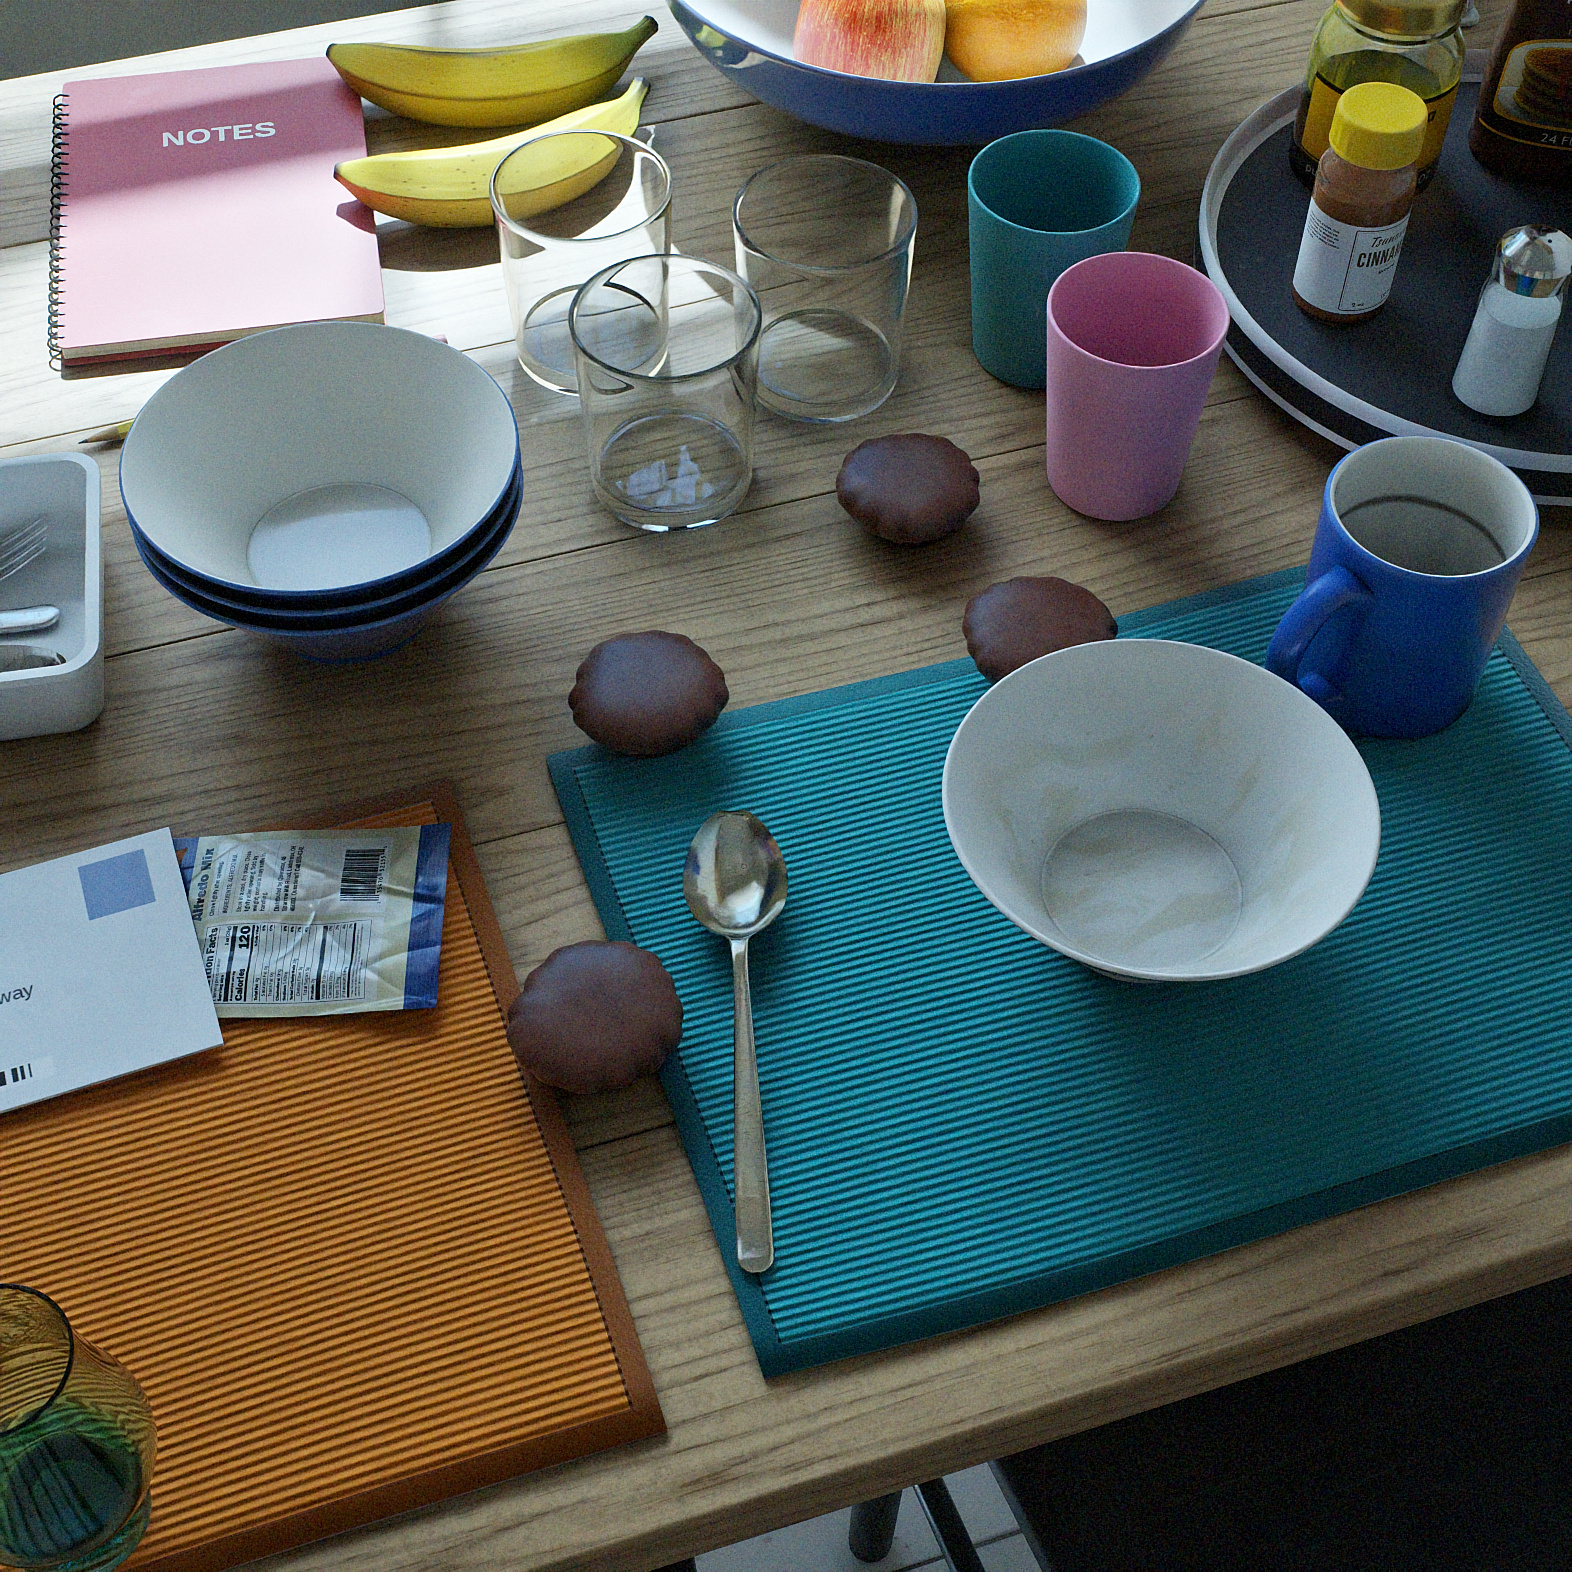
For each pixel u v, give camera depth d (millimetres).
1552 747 930
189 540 915
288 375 962
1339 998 854
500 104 1168
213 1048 832
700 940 868
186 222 1120
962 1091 828
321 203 1130
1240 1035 843
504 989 854
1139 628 969
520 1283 779
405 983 846
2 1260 784
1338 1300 781
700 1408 755
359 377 965
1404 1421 1065
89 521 945
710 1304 779
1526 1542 1030
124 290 1088
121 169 1146
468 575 900
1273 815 867
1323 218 1014
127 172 1144
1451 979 859
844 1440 749
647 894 881
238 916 867
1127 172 1019
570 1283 780
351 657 945
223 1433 746
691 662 922
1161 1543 1029
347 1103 823
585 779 916
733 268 1120
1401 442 902
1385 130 974
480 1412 751
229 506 951
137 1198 799
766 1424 752
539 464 1033
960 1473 1521
